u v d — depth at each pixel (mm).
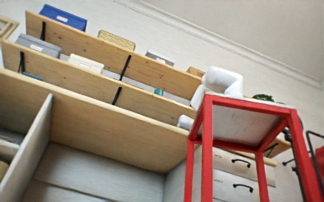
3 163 1052
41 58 1673
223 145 1270
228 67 2873
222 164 1335
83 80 1788
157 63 2033
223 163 1341
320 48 2957
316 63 3129
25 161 1138
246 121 1135
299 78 3284
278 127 1091
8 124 1522
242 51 3114
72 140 1570
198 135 1278
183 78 2125
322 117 3011
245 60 3088
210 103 998
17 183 1135
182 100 2313
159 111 1950
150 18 2846
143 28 2697
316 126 2862
